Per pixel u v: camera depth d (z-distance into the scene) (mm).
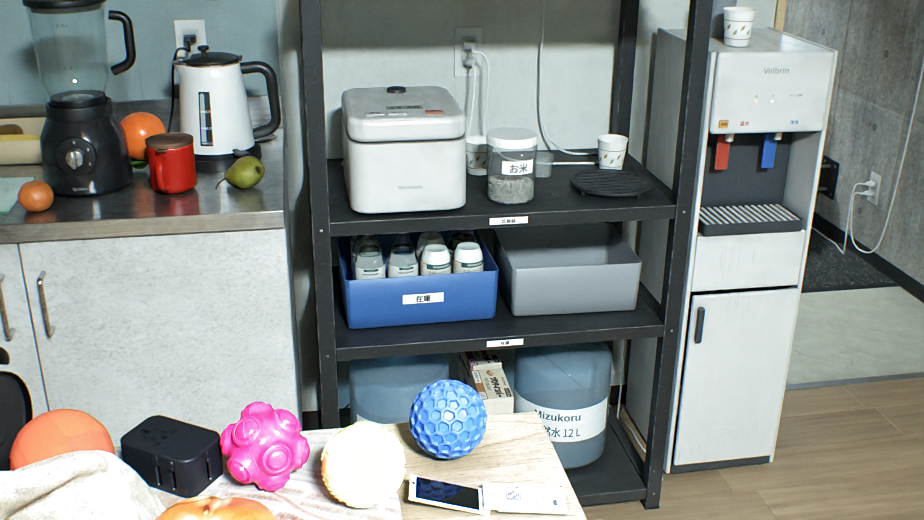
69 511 704
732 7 2090
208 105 1914
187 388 1852
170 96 2201
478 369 2300
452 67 2296
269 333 1839
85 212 1716
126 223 1692
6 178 1889
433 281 2057
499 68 2318
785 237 2215
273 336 1843
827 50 2053
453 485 794
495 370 2273
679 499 2346
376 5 2207
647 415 2533
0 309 1684
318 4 1712
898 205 3548
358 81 2268
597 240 2371
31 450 722
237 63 1939
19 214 1703
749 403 2365
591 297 2144
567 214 1966
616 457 2406
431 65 2285
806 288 3534
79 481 708
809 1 4074
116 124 1800
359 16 2210
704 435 2378
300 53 2218
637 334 2110
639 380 2580
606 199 2032
